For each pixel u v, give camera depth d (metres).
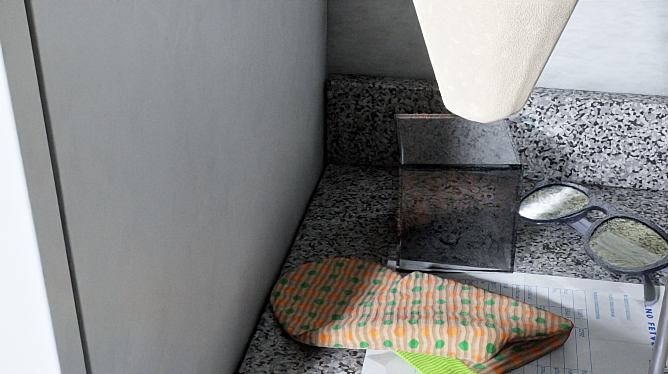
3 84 0.266
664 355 0.373
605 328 0.565
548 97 0.694
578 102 0.690
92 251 0.331
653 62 0.689
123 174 0.353
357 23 0.716
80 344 0.330
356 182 0.725
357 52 0.727
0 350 0.316
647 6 0.670
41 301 0.302
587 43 0.691
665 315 0.364
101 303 0.343
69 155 0.307
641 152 0.700
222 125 0.472
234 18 0.476
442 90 0.278
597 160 0.709
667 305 0.362
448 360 0.533
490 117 0.275
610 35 0.685
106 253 0.344
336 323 0.544
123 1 0.339
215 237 0.477
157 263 0.397
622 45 0.687
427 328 0.526
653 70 0.692
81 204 0.319
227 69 0.472
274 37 0.561
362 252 0.639
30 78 0.279
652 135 0.692
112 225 0.347
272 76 0.564
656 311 0.580
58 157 0.300
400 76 0.730
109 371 0.356
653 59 0.688
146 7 0.361
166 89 0.390
